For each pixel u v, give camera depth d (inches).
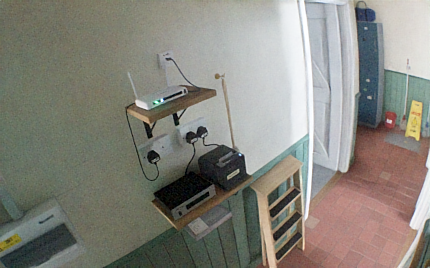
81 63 30.03
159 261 49.63
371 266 62.76
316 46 94.10
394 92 131.80
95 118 33.85
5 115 24.34
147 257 47.50
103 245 39.85
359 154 120.85
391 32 113.78
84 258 37.72
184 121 44.20
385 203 85.14
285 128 64.78
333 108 100.50
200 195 40.13
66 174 32.83
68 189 33.52
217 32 42.96
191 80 42.65
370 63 123.48
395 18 105.93
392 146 118.92
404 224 71.57
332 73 93.16
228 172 41.62
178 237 51.18
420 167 95.62
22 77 24.76
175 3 36.01
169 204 38.68
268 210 59.87
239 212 62.25
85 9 27.54
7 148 25.54
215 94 34.85
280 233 66.56
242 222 64.51
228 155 43.40
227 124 50.95
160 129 41.57
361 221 81.82
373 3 113.60
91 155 34.89
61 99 29.63
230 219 60.66
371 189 95.30
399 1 96.61
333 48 87.05
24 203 28.76
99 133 34.88
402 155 109.04
